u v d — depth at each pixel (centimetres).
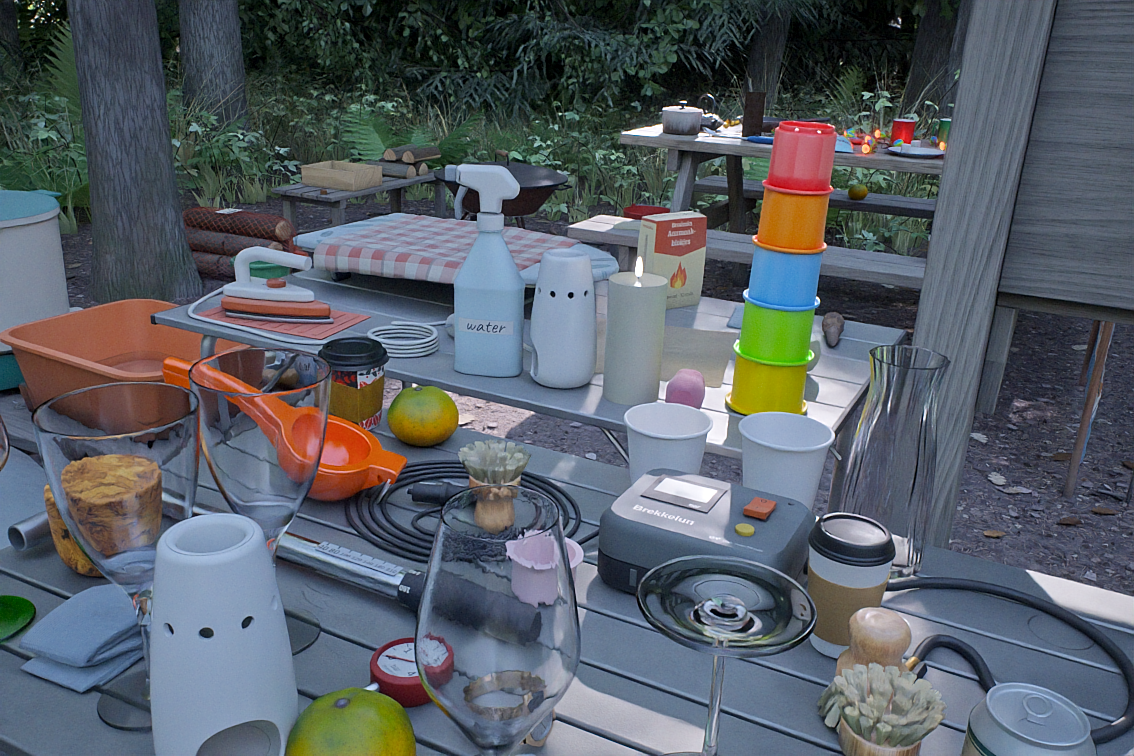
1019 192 100.9
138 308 207.6
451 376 132.3
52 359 178.2
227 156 669.9
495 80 759.0
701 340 150.7
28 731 69.7
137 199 390.1
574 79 711.2
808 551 88.3
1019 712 57.9
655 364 124.3
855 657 71.7
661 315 122.5
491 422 303.0
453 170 125.4
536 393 127.7
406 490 105.5
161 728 62.4
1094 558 240.1
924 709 63.3
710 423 101.1
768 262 117.4
